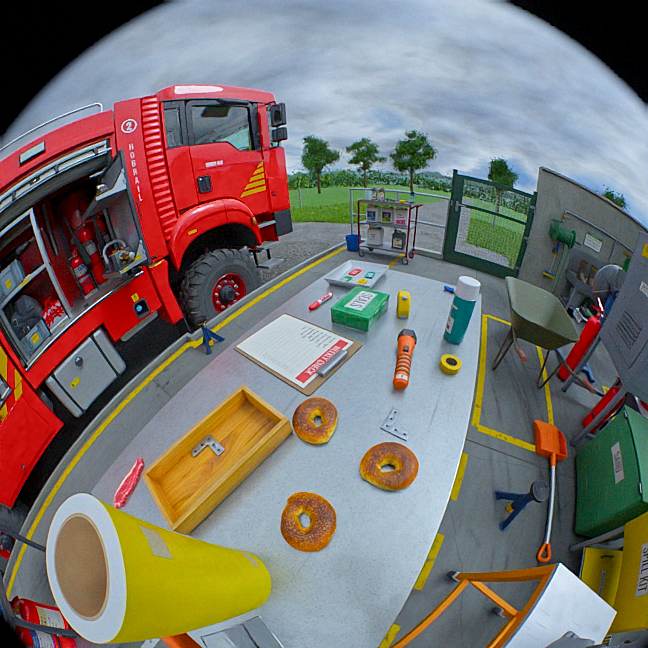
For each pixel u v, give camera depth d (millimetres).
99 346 1381
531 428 1272
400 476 377
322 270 3121
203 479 392
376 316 723
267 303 2515
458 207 2714
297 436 474
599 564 418
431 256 3547
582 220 1641
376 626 220
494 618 543
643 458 419
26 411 721
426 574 794
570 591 190
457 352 634
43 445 890
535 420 1306
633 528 282
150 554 96
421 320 750
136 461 406
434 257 3531
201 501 324
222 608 139
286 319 768
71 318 1113
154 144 938
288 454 445
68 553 62
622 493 462
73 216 952
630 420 579
